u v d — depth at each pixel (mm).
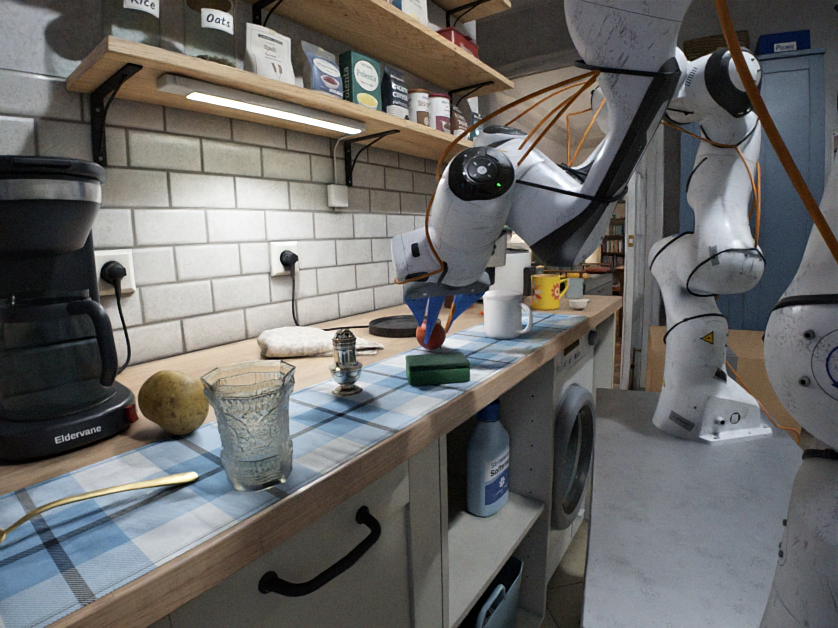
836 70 2190
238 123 961
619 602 436
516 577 1081
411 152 1438
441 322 1160
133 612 265
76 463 431
